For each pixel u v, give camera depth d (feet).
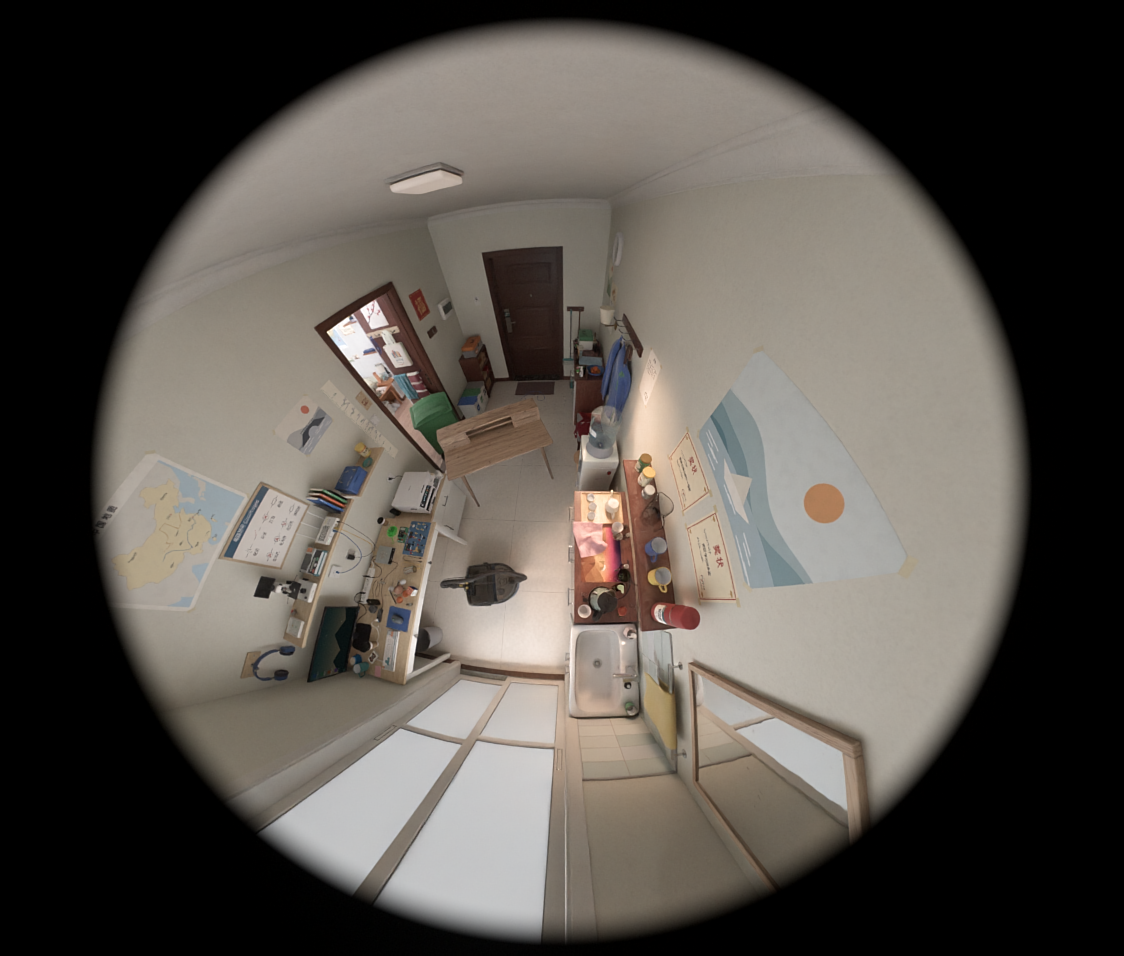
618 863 0.723
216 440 1.667
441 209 4.041
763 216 0.907
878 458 0.614
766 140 0.527
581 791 1.498
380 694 2.916
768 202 0.822
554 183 2.770
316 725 1.632
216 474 1.690
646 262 3.233
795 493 1.110
